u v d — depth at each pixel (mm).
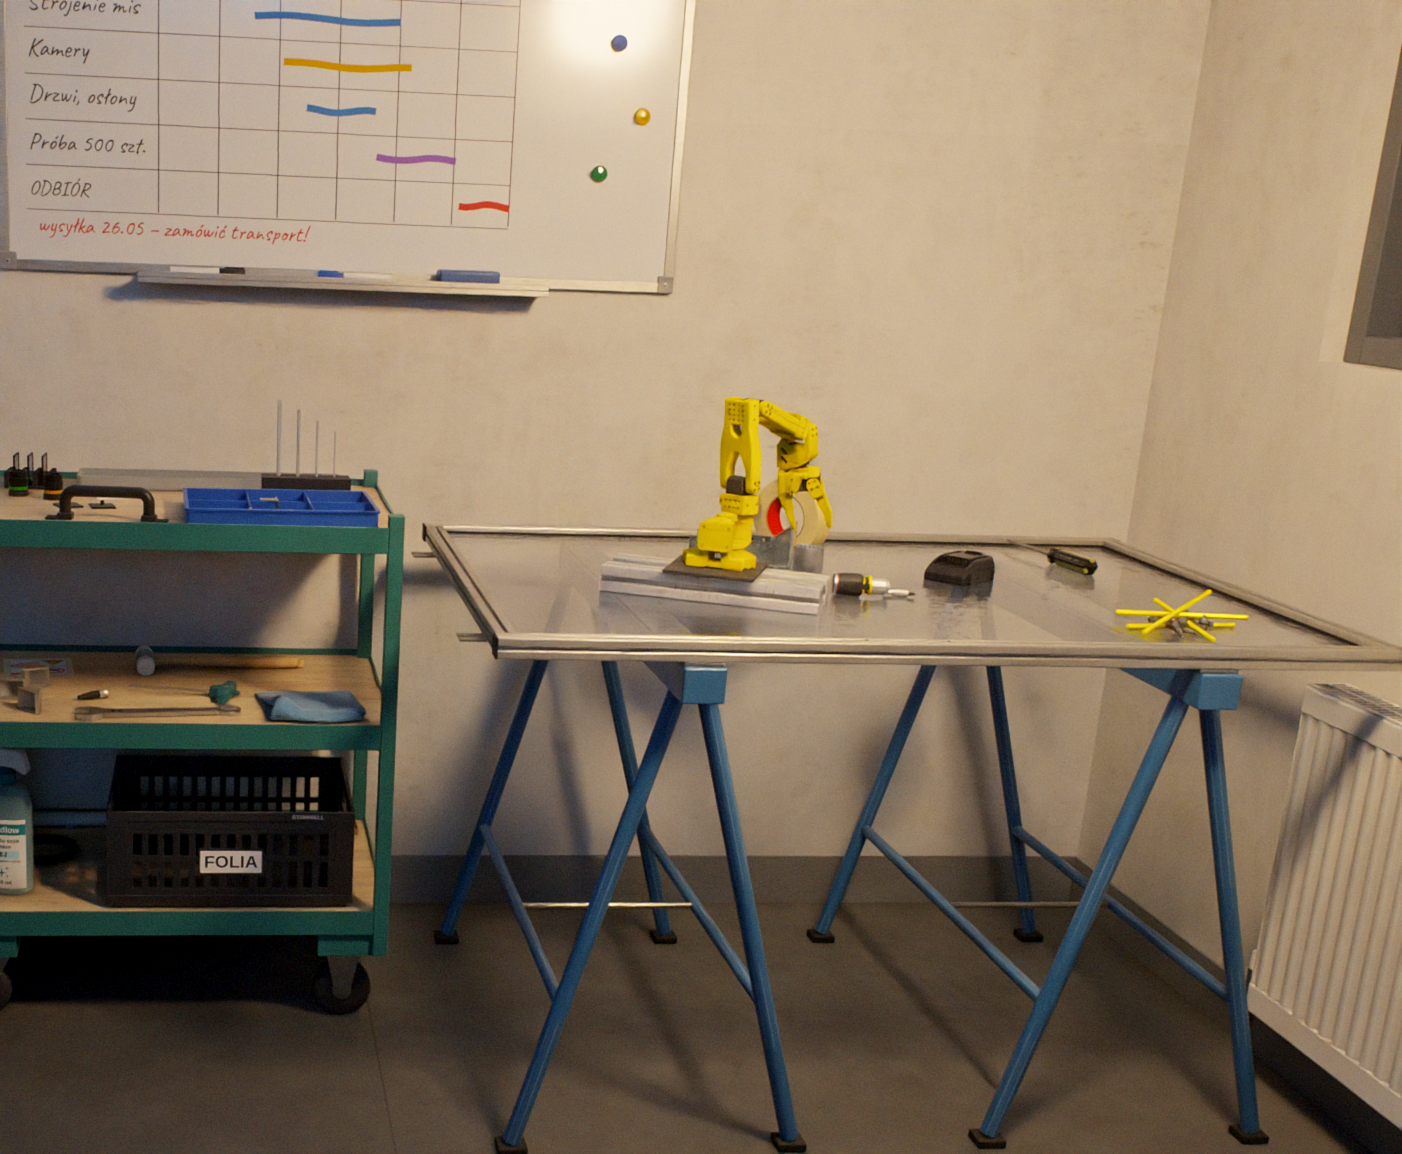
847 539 3161
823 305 3210
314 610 3273
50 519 2703
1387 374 2646
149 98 2983
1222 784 2490
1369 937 2523
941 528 3352
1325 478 2791
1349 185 2739
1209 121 3128
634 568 2628
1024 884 3355
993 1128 2611
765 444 3271
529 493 3252
